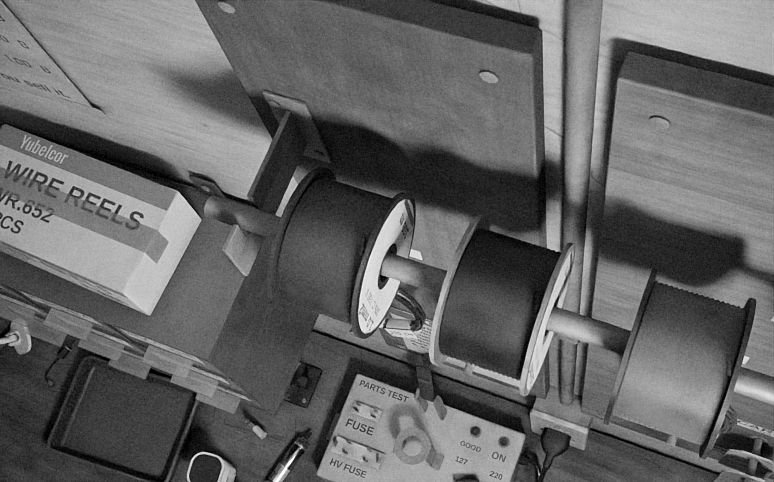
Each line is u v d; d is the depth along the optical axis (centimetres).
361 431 138.0
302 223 63.8
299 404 145.8
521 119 58.3
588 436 138.7
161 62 77.8
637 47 51.5
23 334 137.0
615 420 119.3
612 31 51.1
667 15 48.2
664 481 135.1
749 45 47.9
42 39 83.1
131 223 95.2
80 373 150.6
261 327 107.4
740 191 56.2
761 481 98.8
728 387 55.9
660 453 138.2
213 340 97.3
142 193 96.3
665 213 62.4
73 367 153.9
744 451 100.4
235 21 60.8
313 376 147.0
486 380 138.0
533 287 60.1
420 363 144.4
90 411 150.5
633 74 50.3
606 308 83.3
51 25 79.5
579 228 72.1
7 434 151.6
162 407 149.0
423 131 65.0
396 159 71.1
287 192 95.5
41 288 102.1
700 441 59.3
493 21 52.7
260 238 71.2
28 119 106.4
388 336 124.6
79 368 150.4
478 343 61.3
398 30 54.3
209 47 71.8
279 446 144.7
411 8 53.7
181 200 96.9
